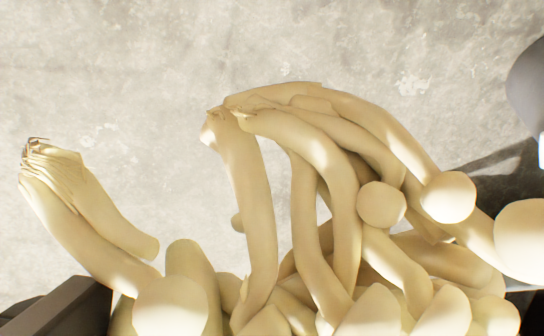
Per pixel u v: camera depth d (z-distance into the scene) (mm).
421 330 75
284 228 1376
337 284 83
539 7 1117
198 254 104
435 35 1118
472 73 1186
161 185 1240
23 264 1318
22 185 109
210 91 1117
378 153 90
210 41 1053
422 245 101
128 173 1207
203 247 1373
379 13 1071
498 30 1133
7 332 73
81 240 100
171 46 1048
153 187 1240
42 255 1310
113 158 1178
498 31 1135
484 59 1170
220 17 1028
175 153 1194
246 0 1016
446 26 1110
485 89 1216
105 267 92
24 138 1118
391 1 1060
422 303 79
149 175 1218
